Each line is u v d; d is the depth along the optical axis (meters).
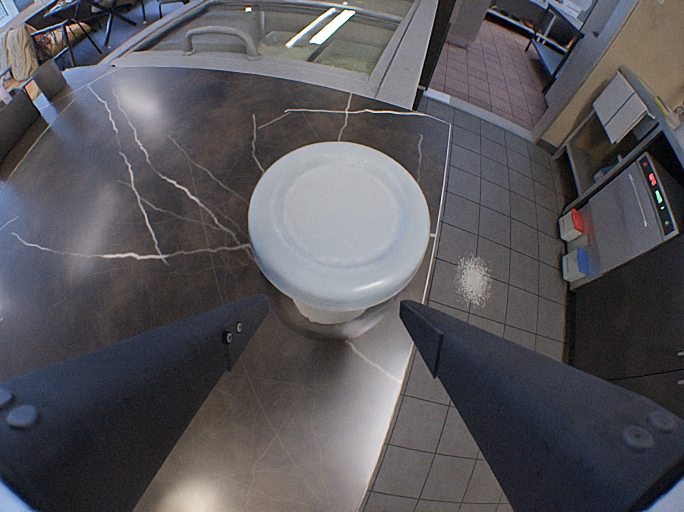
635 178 0.782
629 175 0.792
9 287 0.136
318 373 0.143
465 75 1.944
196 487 0.108
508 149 1.577
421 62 0.322
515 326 1.091
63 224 0.165
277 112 0.223
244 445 0.123
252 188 0.188
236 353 0.071
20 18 1.244
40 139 0.207
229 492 0.110
